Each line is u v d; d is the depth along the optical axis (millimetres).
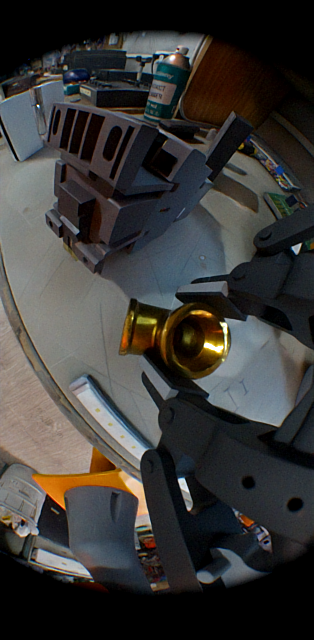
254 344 151
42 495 424
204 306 63
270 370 157
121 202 51
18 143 63
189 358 76
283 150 207
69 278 109
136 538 512
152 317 76
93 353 110
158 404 53
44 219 104
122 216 57
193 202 111
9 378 661
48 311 103
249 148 192
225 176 171
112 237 66
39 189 102
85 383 98
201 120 183
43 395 720
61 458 678
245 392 144
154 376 59
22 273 97
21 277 97
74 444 727
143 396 116
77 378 104
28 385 699
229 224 157
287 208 193
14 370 680
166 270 130
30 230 100
